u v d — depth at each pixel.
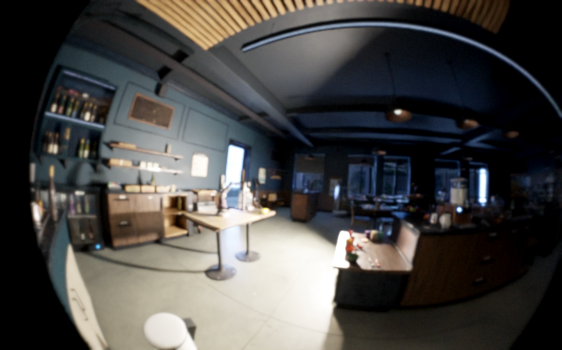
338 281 1.144
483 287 0.576
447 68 1.337
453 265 0.806
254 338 0.712
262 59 1.946
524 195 0.544
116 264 0.775
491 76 0.901
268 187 6.239
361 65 1.911
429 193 5.256
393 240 1.620
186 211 2.342
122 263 0.863
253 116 3.256
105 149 1.105
